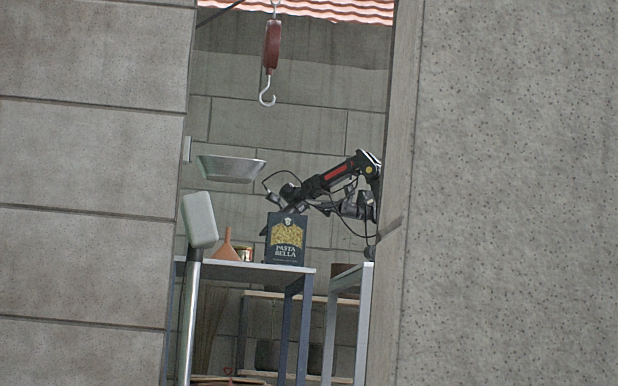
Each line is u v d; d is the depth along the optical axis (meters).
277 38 6.739
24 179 3.211
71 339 3.183
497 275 1.305
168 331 5.502
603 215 1.319
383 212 1.426
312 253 7.428
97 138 3.234
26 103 3.229
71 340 3.183
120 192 3.226
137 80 3.253
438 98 1.317
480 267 1.304
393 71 1.445
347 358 7.387
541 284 1.308
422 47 1.320
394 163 1.386
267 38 6.744
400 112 1.379
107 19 3.262
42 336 3.178
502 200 1.312
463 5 1.327
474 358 1.295
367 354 1.436
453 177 1.310
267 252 5.693
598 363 1.305
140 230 3.220
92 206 3.217
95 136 3.234
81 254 3.204
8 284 3.184
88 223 3.212
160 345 3.198
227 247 5.763
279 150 7.471
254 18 7.527
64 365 3.176
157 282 3.212
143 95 3.251
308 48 7.533
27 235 3.199
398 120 1.386
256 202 7.431
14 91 3.228
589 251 1.314
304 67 7.522
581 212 1.317
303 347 5.539
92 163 3.227
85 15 3.258
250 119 7.470
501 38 1.327
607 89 1.331
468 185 1.311
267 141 7.466
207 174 5.686
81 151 3.228
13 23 3.243
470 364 1.295
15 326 3.176
